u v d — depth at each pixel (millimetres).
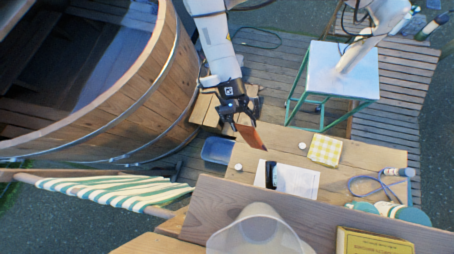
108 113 721
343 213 255
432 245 242
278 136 690
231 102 325
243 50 1896
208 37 285
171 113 1062
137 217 1414
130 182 685
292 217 254
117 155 1061
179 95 1049
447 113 1658
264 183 636
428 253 239
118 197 472
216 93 291
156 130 1052
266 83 1770
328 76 783
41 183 472
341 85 769
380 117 1307
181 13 1558
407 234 246
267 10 2074
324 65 801
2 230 1395
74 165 1545
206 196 264
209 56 311
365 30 602
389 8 487
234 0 294
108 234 1379
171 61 881
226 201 262
